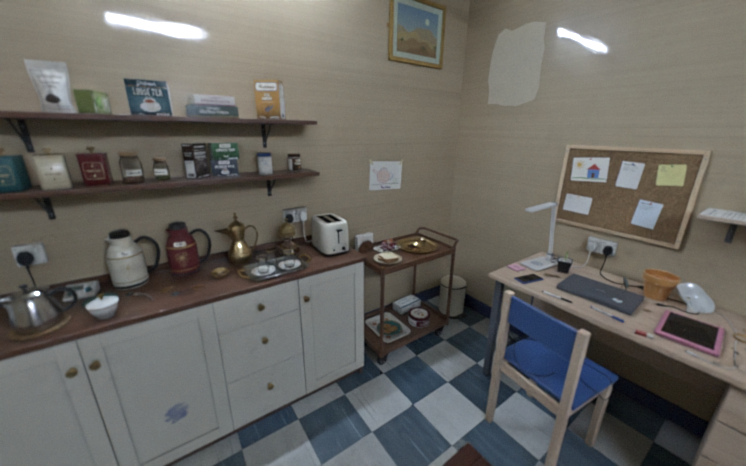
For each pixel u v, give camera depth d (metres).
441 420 1.713
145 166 1.438
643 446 1.585
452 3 2.232
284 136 1.775
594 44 1.734
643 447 1.579
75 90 1.124
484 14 2.241
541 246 2.179
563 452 1.550
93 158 1.233
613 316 1.390
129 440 1.281
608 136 1.752
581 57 1.795
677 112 1.507
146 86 1.288
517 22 2.059
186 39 1.408
